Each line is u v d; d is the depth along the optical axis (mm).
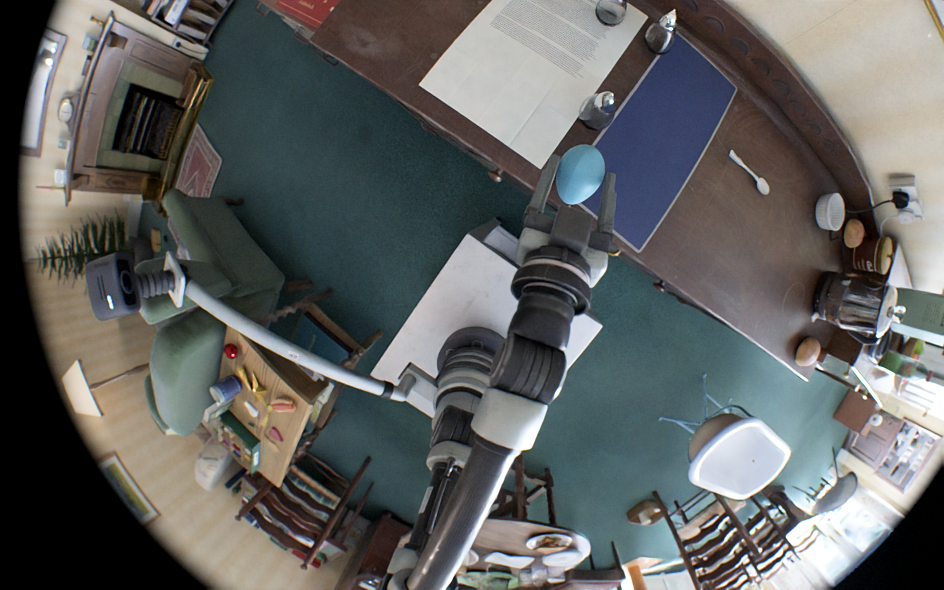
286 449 635
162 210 1360
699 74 479
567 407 1349
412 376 450
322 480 1205
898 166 287
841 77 316
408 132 1407
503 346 194
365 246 1384
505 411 162
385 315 1370
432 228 1388
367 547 861
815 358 407
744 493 742
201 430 840
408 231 1387
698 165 476
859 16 197
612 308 1372
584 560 1261
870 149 349
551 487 1158
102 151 648
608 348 1363
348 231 1387
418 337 619
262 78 1425
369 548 848
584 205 469
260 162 1402
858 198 431
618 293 1375
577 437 1339
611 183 335
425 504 200
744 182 475
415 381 449
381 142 1405
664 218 472
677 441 1331
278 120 1412
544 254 237
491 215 1391
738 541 503
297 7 619
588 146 351
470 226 1389
